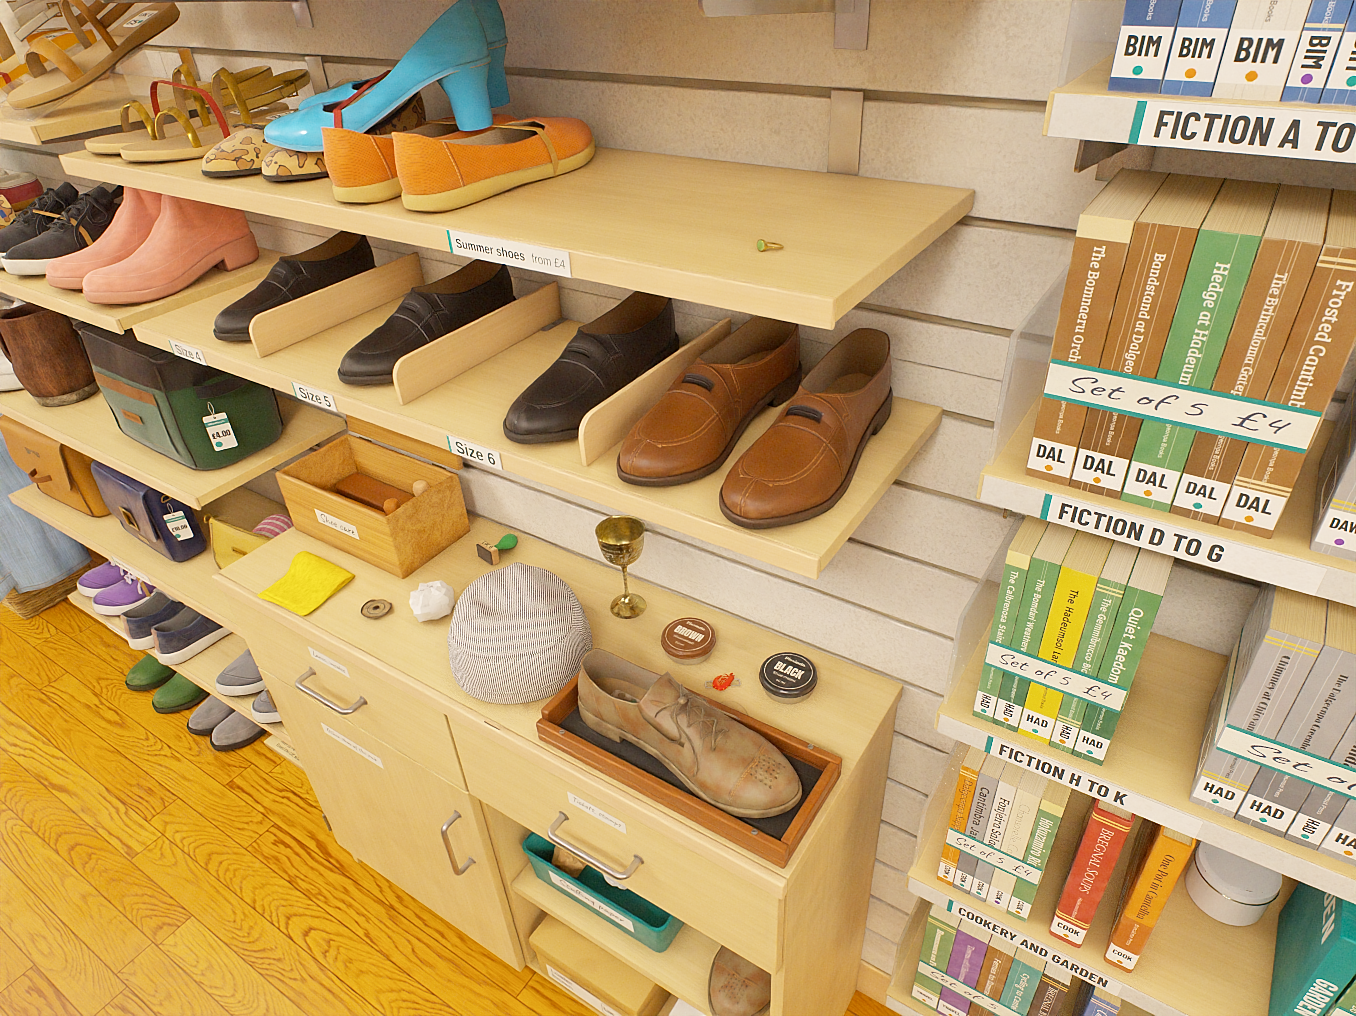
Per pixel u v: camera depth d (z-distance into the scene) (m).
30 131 1.063
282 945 1.716
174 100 1.186
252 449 1.472
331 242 1.236
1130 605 0.676
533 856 1.373
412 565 1.371
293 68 1.189
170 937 1.738
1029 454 0.659
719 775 0.971
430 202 0.774
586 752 1.038
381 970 1.668
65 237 1.373
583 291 1.109
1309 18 0.450
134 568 1.732
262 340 1.071
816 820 0.980
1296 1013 0.792
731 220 0.732
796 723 1.096
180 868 1.865
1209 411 0.573
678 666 1.186
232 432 1.414
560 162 0.870
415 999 1.621
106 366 1.427
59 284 1.279
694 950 1.326
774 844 0.922
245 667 1.838
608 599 1.306
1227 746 0.692
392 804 1.484
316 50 1.148
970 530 0.969
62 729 2.203
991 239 0.798
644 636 1.237
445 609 1.272
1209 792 0.723
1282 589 0.659
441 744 1.234
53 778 2.077
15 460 1.909
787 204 0.764
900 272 0.862
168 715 2.228
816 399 0.778
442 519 1.398
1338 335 0.513
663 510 0.779
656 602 1.296
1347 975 0.740
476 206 0.798
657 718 1.001
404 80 0.829
